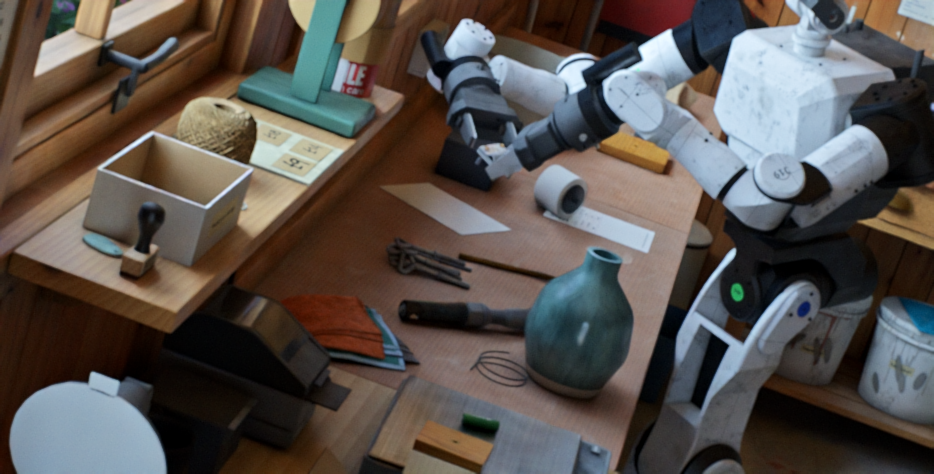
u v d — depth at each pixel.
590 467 2.835
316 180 2.389
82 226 2.027
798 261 3.670
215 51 2.645
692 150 3.253
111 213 2.018
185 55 2.522
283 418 2.652
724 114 3.573
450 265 3.582
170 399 2.526
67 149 2.166
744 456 5.686
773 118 3.472
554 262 3.846
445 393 2.900
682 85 5.203
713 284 3.723
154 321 1.912
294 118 2.580
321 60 2.567
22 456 1.774
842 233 3.668
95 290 1.915
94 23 2.265
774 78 3.470
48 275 1.919
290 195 2.306
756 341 3.617
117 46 2.326
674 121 3.251
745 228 3.287
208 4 2.611
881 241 6.254
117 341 2.581
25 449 1.771
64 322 2.310
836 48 3.544
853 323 5.946
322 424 2.782
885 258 6.265
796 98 3.422
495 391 3.185
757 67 3.502
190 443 2.441
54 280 1.919
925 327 5.878
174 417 2.506
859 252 3.695
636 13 6.173
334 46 2.635
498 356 3.323
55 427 1.754
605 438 3.147
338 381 2.930
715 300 3.743
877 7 6.090
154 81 2.408
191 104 2.277
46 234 1.982
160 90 2.448
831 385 6.031
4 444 2.242
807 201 3.212
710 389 3.661
